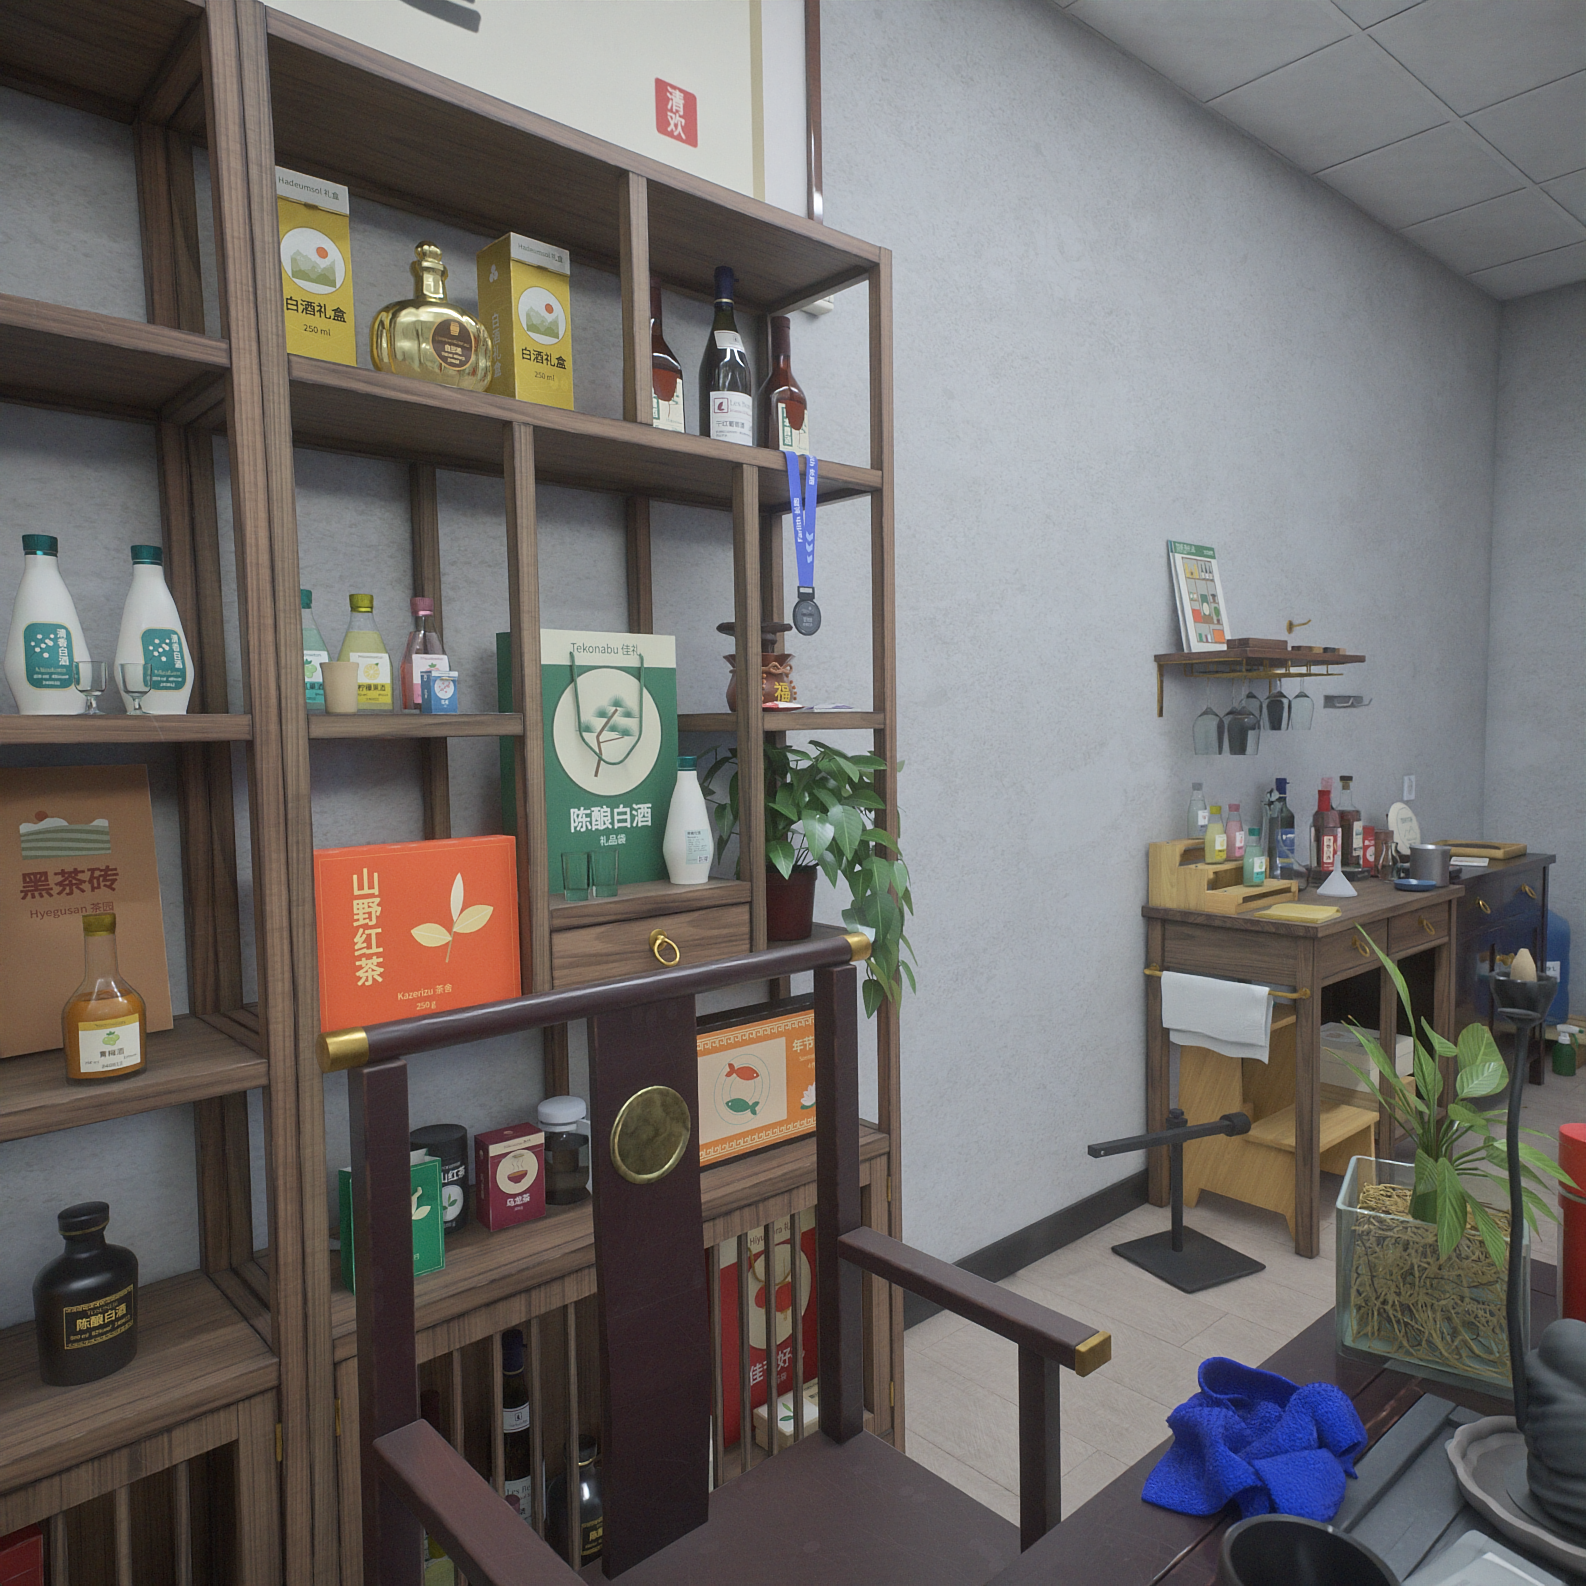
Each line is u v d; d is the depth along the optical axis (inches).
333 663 51.10
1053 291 102.65
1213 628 119.43
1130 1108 116.74
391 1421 36.85
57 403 52.22
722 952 65.18
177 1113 57.93
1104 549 109.68
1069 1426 81.77
